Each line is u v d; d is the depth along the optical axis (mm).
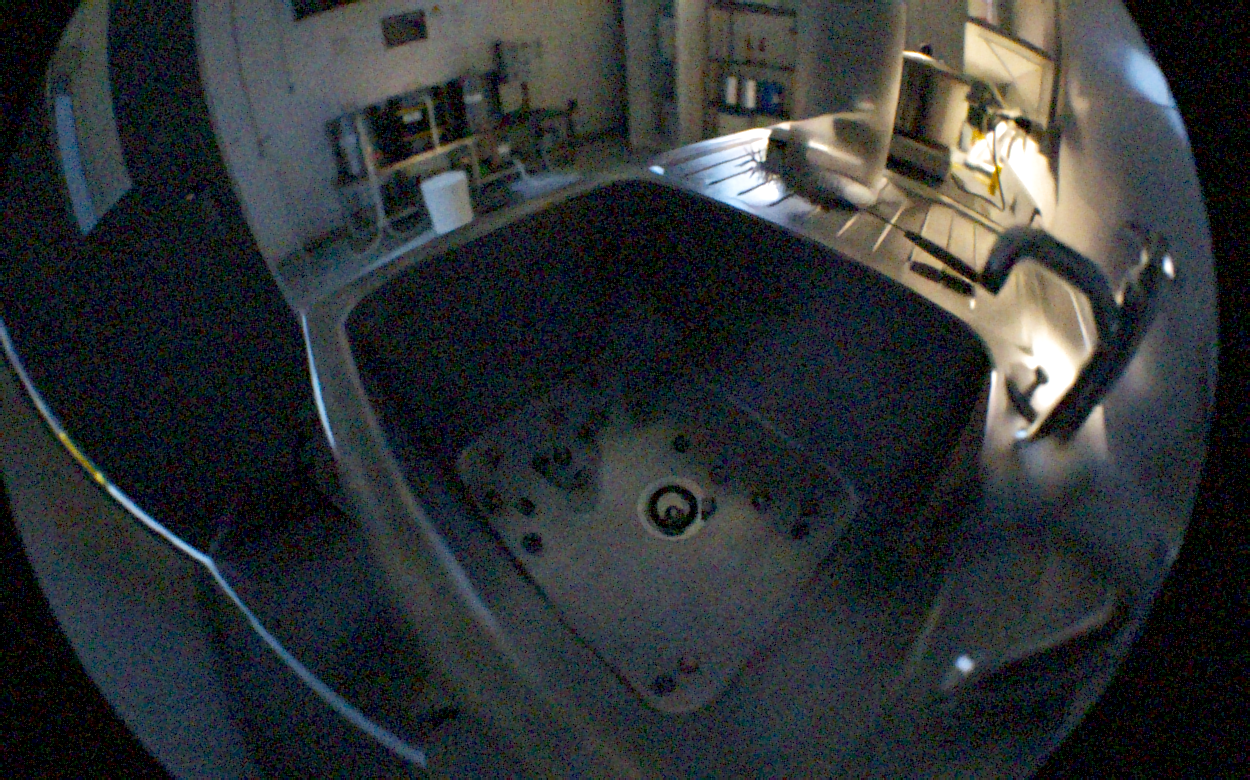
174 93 268
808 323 400
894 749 56
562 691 126
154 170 312
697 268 499
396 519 170
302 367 737
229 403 644
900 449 341
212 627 537
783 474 459
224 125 1532
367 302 339
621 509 447
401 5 1973
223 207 460
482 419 523
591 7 2996
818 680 148
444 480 362
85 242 219
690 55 2561
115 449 399
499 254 425
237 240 511
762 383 498
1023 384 179
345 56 1944
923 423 308
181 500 616
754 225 400
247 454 733
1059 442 112
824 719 103
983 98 1341
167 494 572
